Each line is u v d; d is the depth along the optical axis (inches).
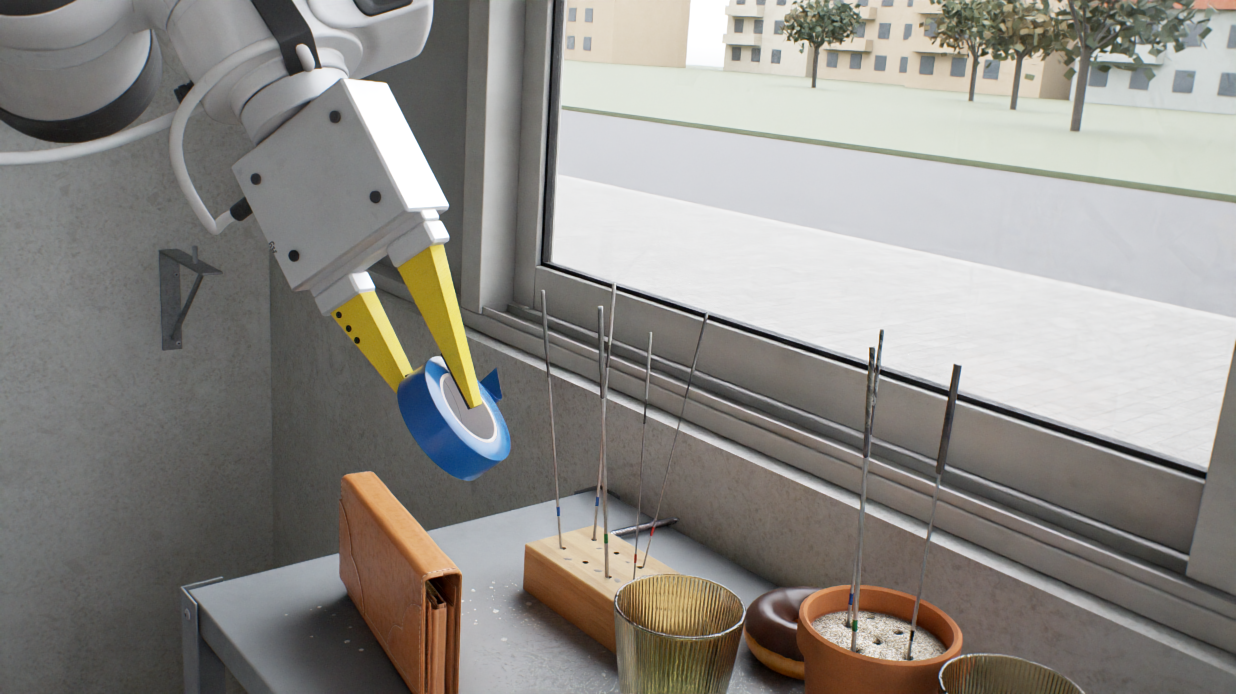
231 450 72.89
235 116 22.63
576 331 50.88
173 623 73.20
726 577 38.37
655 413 44.00
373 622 32.32
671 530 41.85
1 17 20.39
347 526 33.81
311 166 22.13
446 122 57.17
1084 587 31.02
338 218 22.04
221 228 24.28
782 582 38.92
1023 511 34.10
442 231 22.07
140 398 68.31
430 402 20.92
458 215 57.27
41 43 21.23
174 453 70.50
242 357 71.85
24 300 62.85
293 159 22.30
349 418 64.78
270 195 22.67
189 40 21.78
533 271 53.50
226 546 74.29
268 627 33.17
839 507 36.51
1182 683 28.29
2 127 60.12
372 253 22.40
